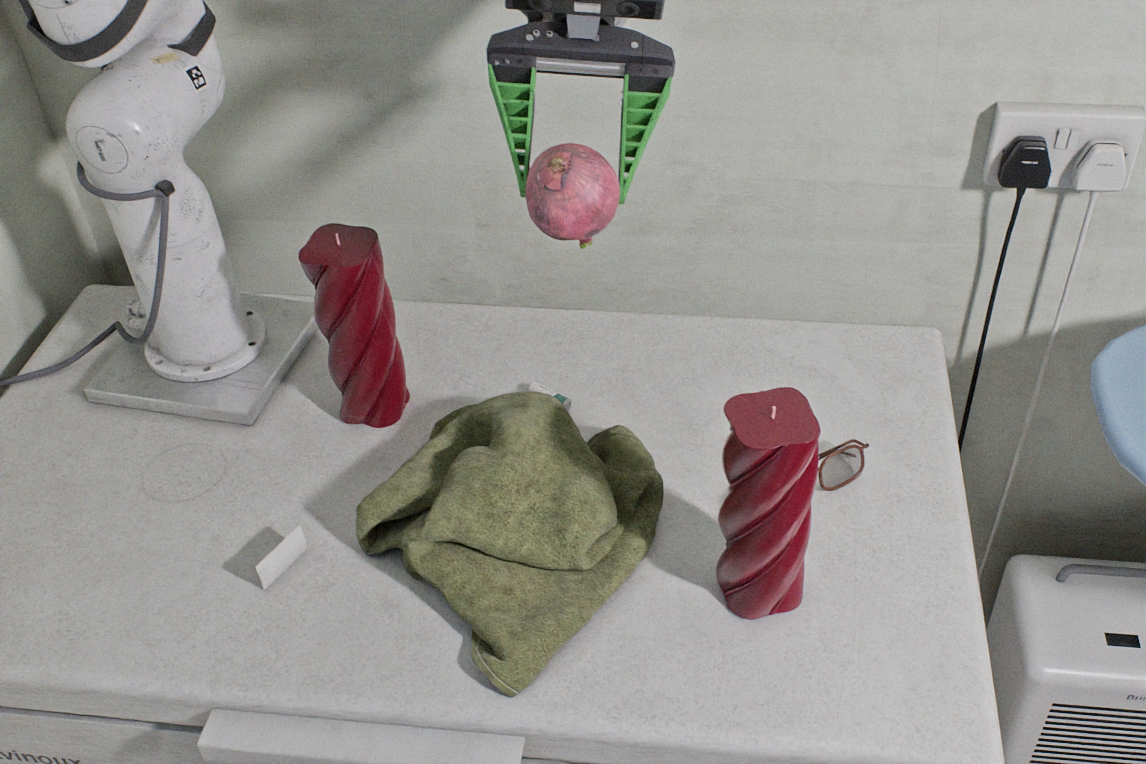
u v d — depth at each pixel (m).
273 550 1.008
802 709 0.908
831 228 1.318
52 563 1.049
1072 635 1.423
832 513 1.059
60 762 1.055
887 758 0.878
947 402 1.168
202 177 1.384
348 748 0.916
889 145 1.240
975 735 0.886
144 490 1.114
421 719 0.923
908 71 1.183
